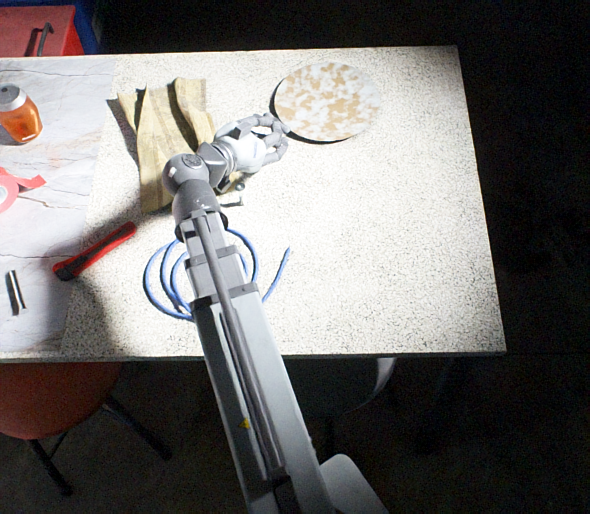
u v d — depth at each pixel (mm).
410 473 1727
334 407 1352
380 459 1747
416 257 1192
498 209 2121
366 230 1224
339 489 930
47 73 1453
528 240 2060
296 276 1181
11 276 1188
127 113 1361
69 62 1468
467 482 1710
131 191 1288
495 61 2444
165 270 1193
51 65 1465
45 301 1173
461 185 1266
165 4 2666
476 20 2555
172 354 1116
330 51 1457
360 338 1118
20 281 1195
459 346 1104
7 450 1795
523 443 1754
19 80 1446
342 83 1400
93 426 1820
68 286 1187
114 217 1259
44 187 1299
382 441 1770
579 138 2252
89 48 1968
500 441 1759
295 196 1268
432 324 1126
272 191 1275
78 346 1130
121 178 1304
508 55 2457
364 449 1762
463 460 1738
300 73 1411
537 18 2548
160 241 1228
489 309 1136
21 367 1416
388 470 1733
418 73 1414
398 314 1137
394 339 1115
